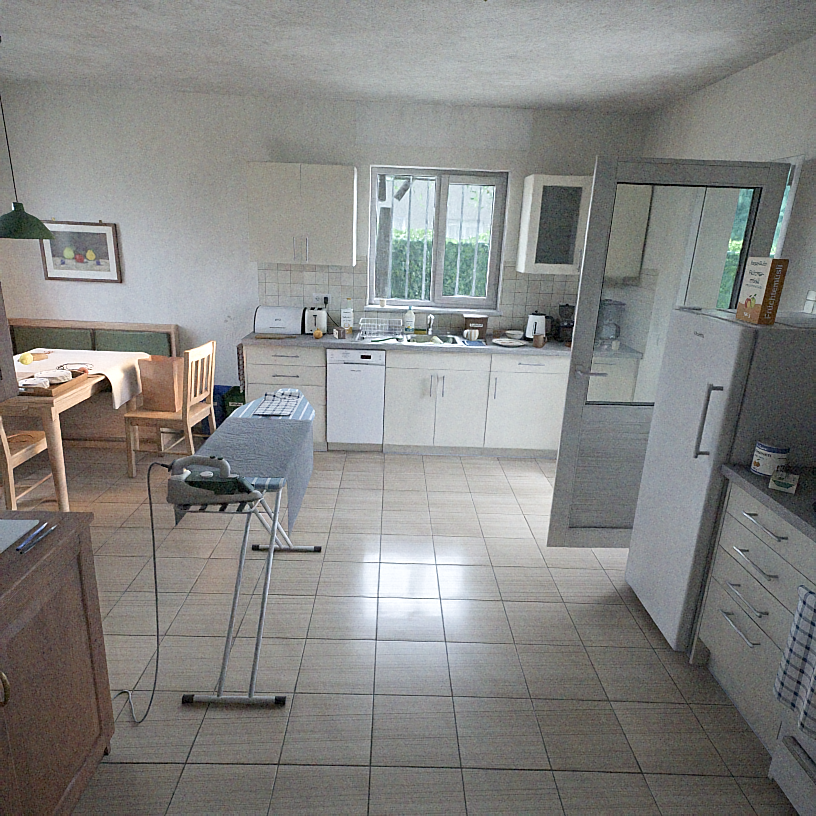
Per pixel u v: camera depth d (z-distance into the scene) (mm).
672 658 2461
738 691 2210
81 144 4365
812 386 2102
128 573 2894
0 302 1463
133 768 1872
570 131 4376
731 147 3266
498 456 4616
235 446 2221
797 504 1859
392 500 3791
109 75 3888
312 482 4011
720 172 2713
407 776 1878
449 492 3943
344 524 3456
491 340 4570
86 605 1691
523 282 4702
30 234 3349
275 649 2412
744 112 3160
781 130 2853
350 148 4391
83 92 4263
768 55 2949
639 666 2406
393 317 4773
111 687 2188
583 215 4229
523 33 2740
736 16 2463
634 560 2841
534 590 2887
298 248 4273
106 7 2658
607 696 2242
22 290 4676
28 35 3132
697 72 3267
